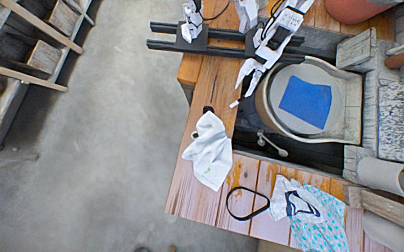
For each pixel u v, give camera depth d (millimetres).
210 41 483
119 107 1172
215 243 1002
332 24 499
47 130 1134
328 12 504
